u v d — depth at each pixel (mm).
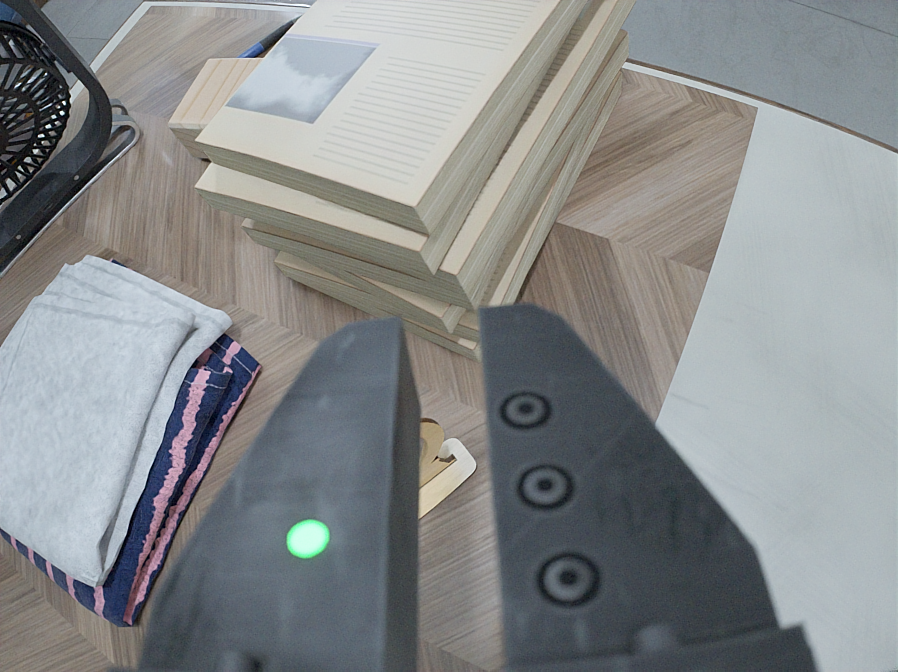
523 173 294
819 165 375
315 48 303
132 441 338
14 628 365
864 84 1228
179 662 73
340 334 121
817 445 316
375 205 257
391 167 252
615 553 80
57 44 391
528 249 350
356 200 263
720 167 387
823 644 276
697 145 396
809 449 316
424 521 344
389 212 257
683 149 397
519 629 73
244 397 394
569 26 287
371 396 107
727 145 392
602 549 80
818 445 316
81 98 563
